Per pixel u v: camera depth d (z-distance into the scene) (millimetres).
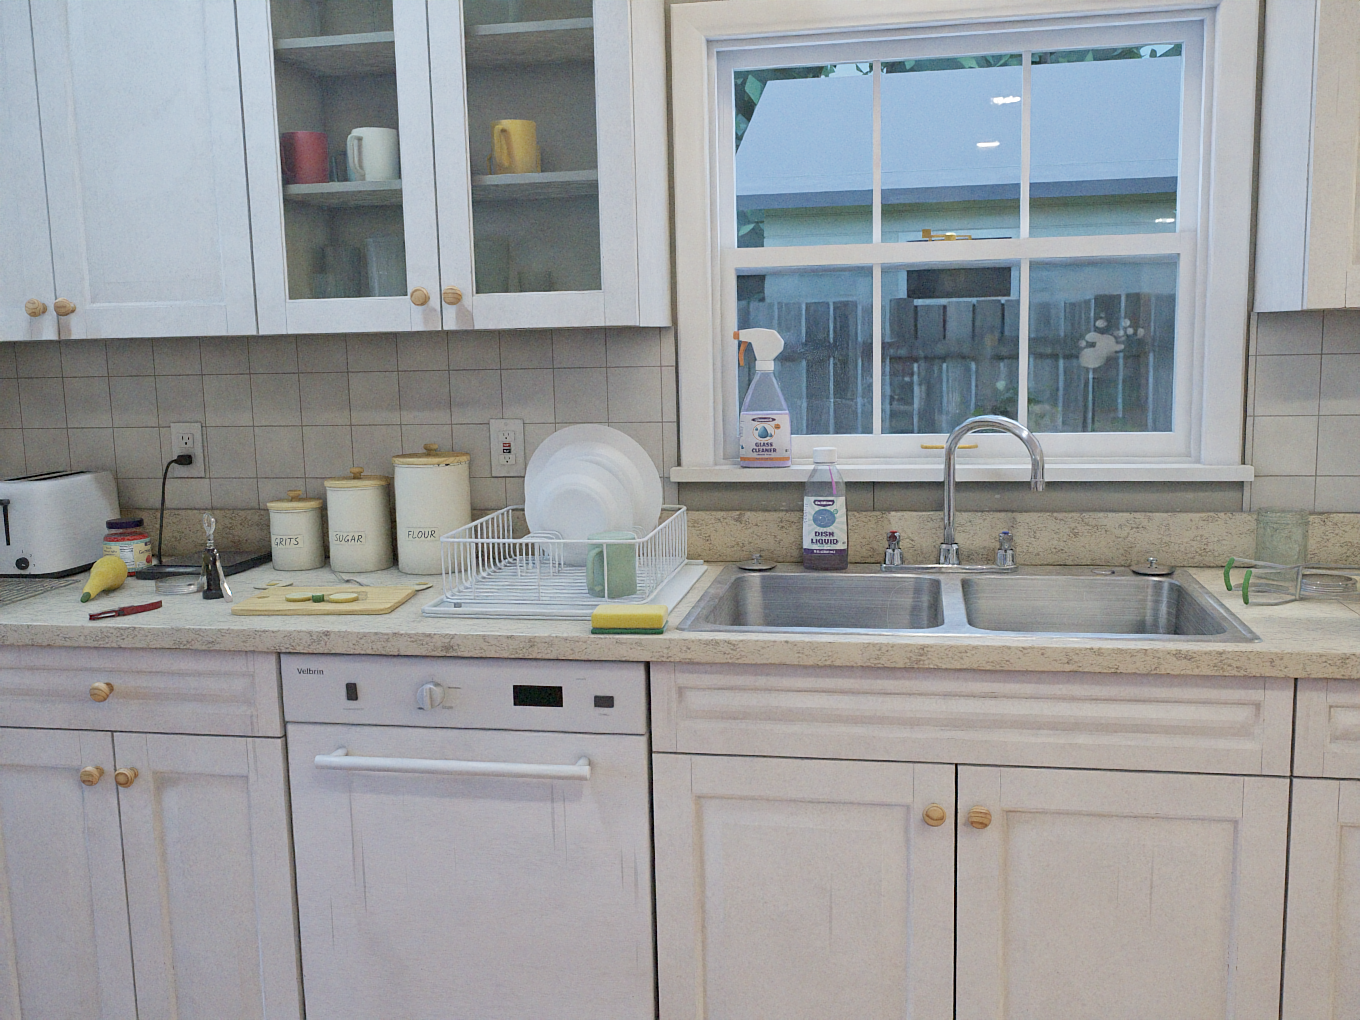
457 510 2433
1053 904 1869
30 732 2149
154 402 2677
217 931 2138
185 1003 2174
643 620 1902
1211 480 2275
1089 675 1811
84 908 2186
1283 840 1794
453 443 2568
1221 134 2222
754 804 1938
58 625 2075
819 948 1945
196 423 2660
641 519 2367
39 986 2220
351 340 2576
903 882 1913
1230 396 2276
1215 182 2236
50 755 2148
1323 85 1914
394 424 2585
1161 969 1853
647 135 2230
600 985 2021
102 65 2270
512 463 2543
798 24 2326
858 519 2426
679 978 1994
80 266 2332
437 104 2167
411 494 2409
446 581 2358
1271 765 1782
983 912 1889
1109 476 2306
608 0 2090
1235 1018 1842
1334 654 1718
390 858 2057
